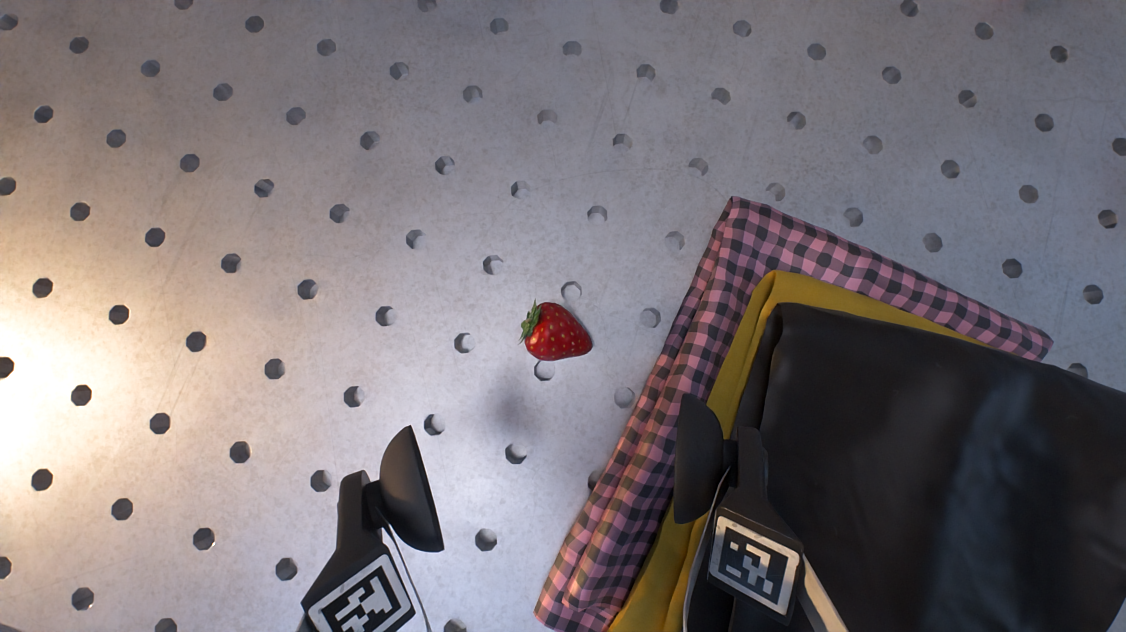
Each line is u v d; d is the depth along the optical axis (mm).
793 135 266
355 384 247
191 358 248
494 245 257
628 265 256
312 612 93
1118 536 207
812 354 212
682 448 118
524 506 239
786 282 227
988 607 214
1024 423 210
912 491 206
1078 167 265
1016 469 215
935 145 266
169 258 255
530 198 260
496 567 235
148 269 254
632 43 273
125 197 259
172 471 240
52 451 241
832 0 277
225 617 232
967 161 265
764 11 276
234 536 237
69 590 233
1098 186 263
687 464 117
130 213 258
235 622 231
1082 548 212
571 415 245
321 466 241
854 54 273
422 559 236
